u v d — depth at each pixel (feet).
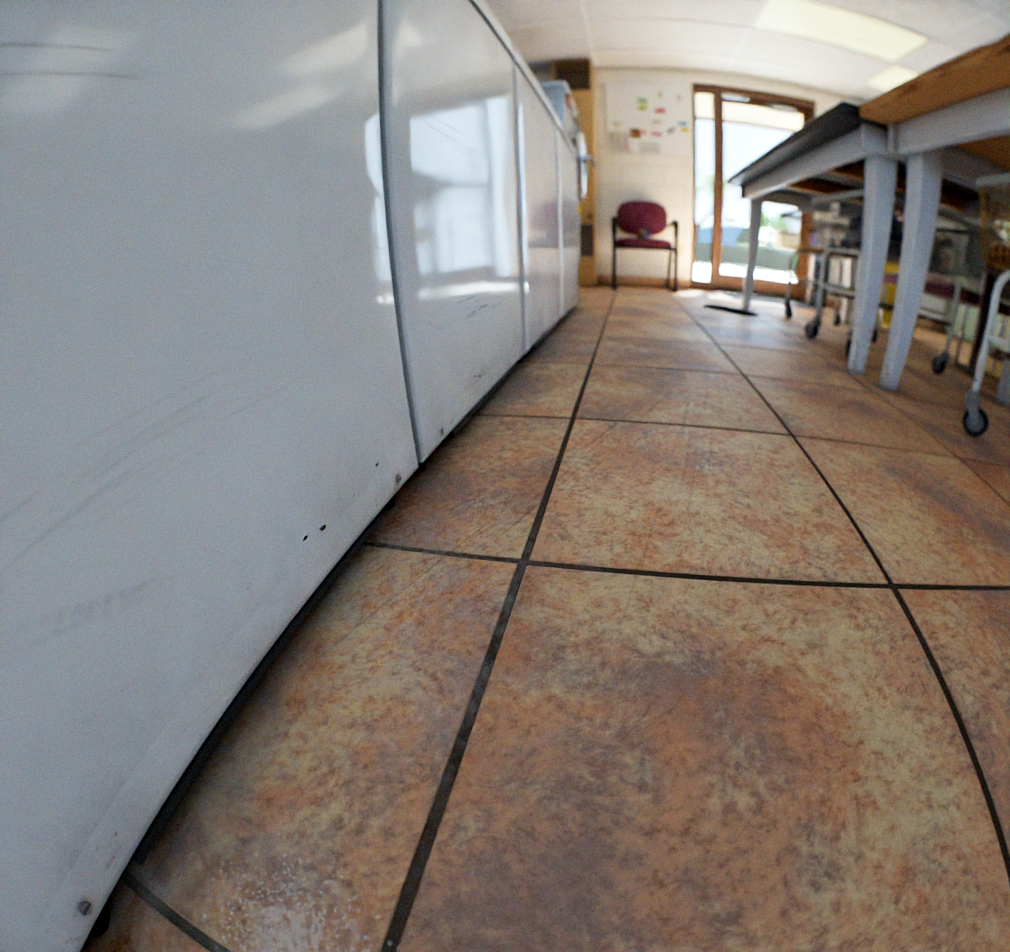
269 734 0.974
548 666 1.209
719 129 10.011
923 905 0.474
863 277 3.647
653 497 1.973
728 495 1.969
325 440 1.302
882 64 5.505
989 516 1.695
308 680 1.145
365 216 1.299
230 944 0.486
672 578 1.506
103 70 0.293
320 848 0.731
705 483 2.070
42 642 0.431
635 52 8.265
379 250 1.433
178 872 0.589
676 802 0.840
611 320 6.449
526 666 1.211
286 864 0.682
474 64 1.851
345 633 1.313
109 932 0.385
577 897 0.671
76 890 0.334
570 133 6.662
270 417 1.047
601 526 1.793
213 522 0.879
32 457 0.423
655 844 0.759
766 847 0.710
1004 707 0.818
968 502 1.827
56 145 0.292
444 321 2.108
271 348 1.008
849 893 0.566
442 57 1.493
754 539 1.673
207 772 0.840
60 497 0.485
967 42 3.013
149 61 0.371
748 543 1.653
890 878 0.561
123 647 0.613
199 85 0.516
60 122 0.275
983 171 2.253
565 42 7.878
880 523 1.715
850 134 3.041
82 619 0.524
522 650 1.262
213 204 0.698
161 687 0.698
